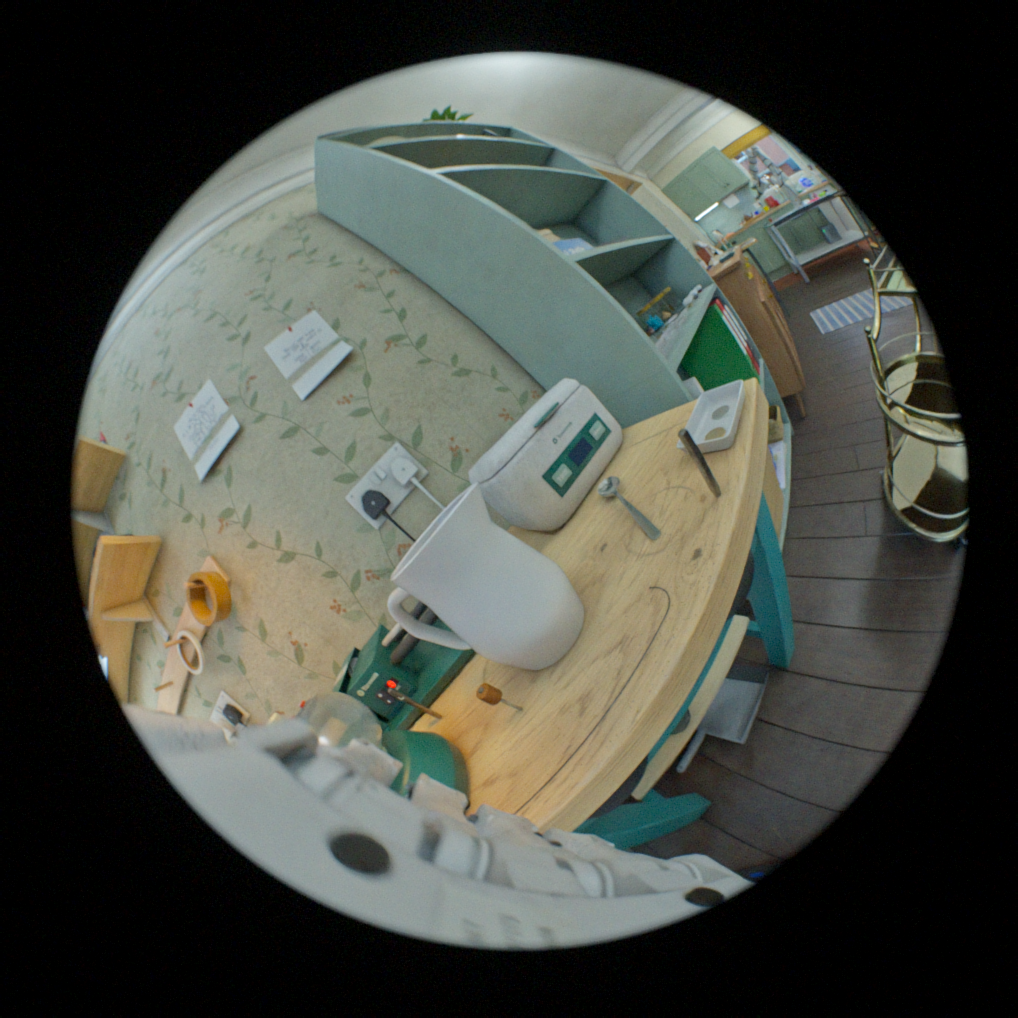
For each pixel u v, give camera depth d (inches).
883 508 12.21
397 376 19.18
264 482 14.48
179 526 10.26
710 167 42.08
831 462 22.56
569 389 13.25
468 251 14.57
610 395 19.28
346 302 17.29
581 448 13.02
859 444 18.19
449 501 20.24
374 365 18.43
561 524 12.97
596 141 38.32
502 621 5.97
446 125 10.61
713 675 17.13
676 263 26.06
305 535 15.70
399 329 19.32
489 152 14.43
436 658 10.94
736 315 26.18
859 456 17.80
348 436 17.49
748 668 19.11
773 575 10.66
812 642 14.40
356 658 12.41
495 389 22.40
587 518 11.90
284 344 15.01
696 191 61.70
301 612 14.89
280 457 15.14
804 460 27.76
